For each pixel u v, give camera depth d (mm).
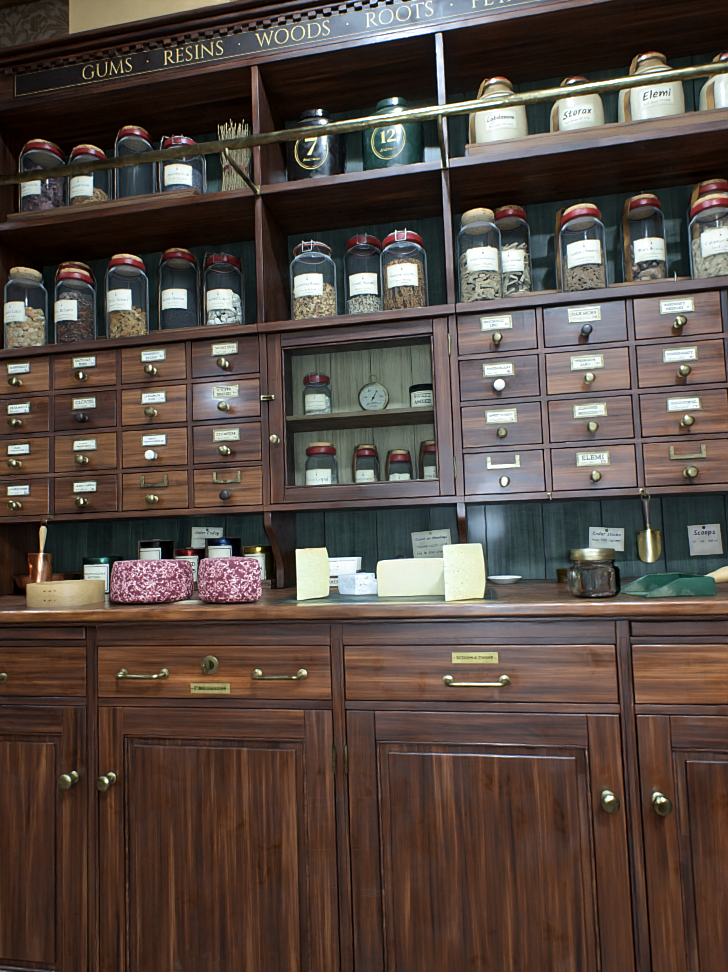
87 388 1686
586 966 1105
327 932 1187
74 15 1744
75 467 1678
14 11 2097
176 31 1671
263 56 1635
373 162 1609
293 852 1212
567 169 1550
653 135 1442
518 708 1148
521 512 1670
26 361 1725
